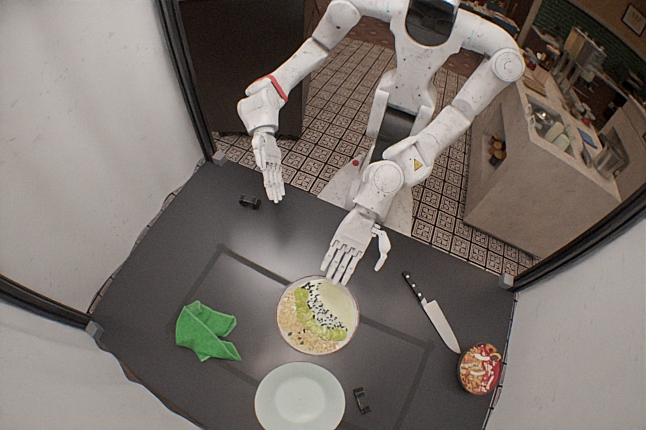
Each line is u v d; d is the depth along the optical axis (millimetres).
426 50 610
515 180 1280
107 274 701
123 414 364
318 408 557
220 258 774
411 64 670
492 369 565
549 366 438
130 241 756
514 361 583
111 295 681
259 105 661
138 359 594
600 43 2184
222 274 748
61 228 497
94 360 478
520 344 588
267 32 1333
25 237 395
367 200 575
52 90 356
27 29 236
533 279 640
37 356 297
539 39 2577
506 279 722
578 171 990
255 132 675
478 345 604
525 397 457
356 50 3133
